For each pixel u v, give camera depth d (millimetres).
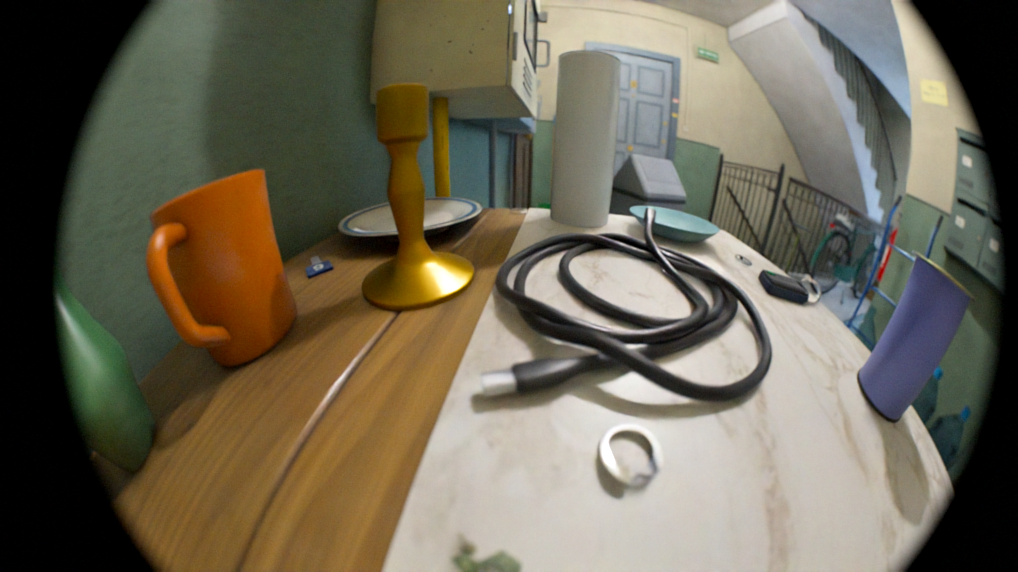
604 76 222
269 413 72
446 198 352
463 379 107
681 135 2518
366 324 135
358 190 344
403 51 274
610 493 64
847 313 1384
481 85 302
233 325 80
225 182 63
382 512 54
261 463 52
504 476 70
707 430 81
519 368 100
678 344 119
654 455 70
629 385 105
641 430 81
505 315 149
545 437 84
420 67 289
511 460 76
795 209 2615
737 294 154
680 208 1425
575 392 103
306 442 70
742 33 1470
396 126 122
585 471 72
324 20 159
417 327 137
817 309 155
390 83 300
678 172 2735
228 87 92
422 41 267
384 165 398
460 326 140
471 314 150
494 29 258
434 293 158
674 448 76
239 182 72
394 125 121
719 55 1906
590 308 158
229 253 74
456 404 95
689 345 122
